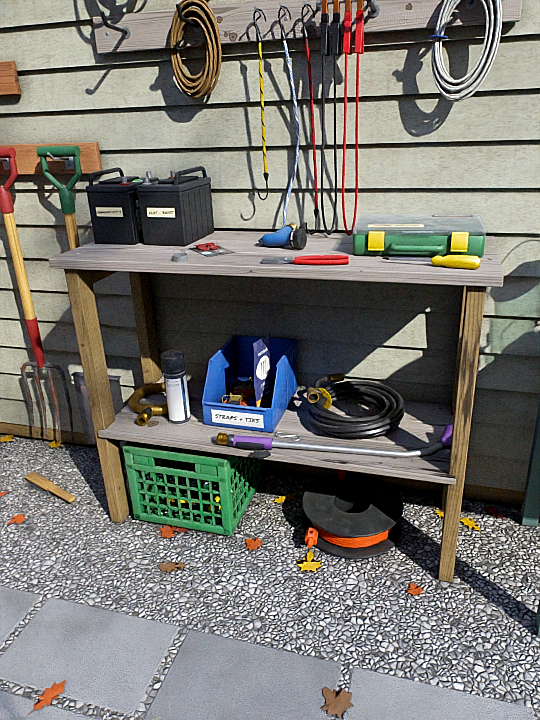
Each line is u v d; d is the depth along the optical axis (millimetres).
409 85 1449
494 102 1418
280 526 1791
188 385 1946
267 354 1680
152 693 1293
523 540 1692
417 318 1689
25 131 1811
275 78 1537
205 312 1883
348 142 1543
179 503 1747
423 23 1368
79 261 1467
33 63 1710
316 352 1825
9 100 1781
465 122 1448
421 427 1635
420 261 1313
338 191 1612
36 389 2232
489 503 1910
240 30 1489
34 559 1700
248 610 1496
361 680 1299
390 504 1727
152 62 1620
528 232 1503
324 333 1786
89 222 1867
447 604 1488
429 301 1652
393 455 1495
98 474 2090
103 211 1584
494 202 1506
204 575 1615
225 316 1866
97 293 1981
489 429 1762
